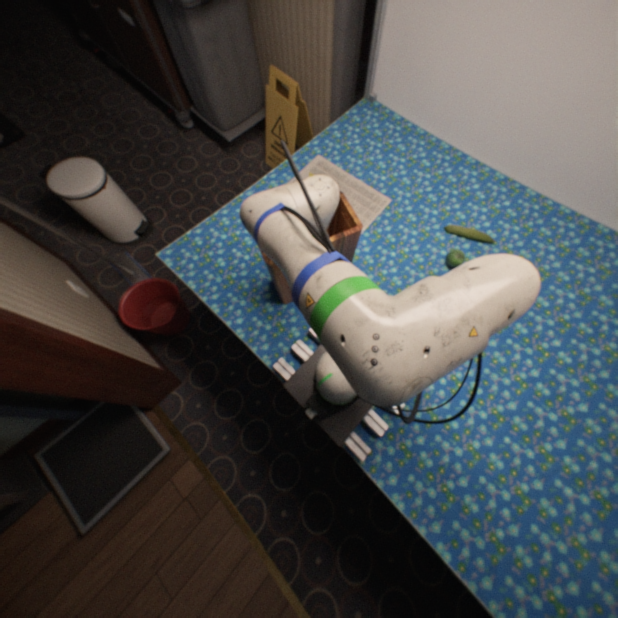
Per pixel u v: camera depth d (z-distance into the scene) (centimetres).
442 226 128.4
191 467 155.2
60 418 151.8
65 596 138.8
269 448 158.0
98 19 220.4
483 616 136.0
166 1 164.7
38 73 271.1
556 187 129.6
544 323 111.3
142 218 207.9
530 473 92.9
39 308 105.7
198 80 190.2
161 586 139.0
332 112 203.4
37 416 140.5
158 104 261.7
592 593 83.6
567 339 109.0
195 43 171.1
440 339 36.6
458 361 38.5
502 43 112.8
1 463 147.5
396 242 125.3
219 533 145.2
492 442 95.8
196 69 184.1
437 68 131.0
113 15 200.3
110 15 203.3
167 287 174.6
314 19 173.1
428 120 146.9
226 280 117.9
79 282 178.1
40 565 142.8
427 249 123.9
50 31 292.4
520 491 91.2
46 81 267.7
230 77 192.8
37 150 238.6
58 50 283.1
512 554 85.8
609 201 121.7
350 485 151.9
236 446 158.5
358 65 204.8
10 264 119.3
